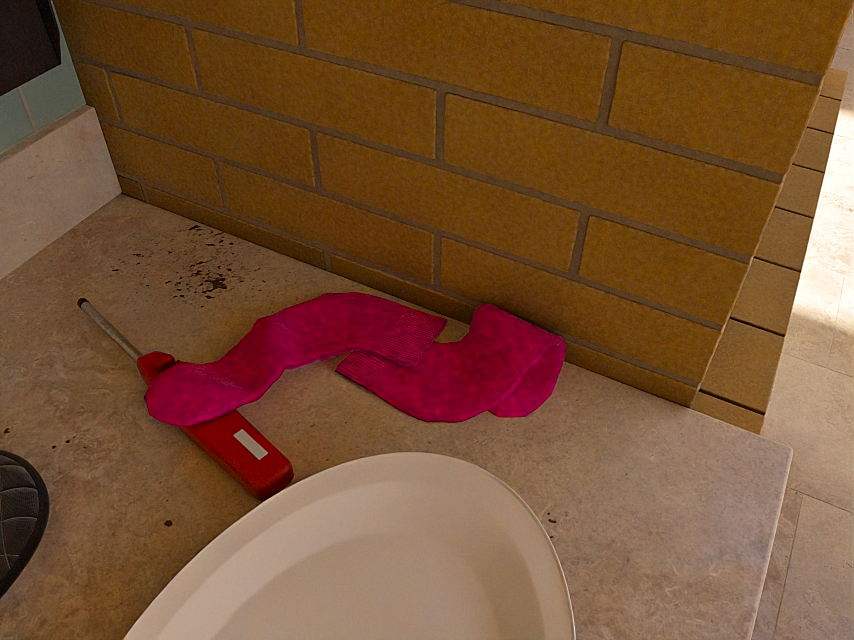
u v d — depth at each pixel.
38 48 0.595
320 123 0.567
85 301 0.625
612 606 0.455
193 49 0.584
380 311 0.620
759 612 1.359
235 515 0.498
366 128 0.547
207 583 0.438
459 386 0.568
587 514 0.501
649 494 0.512
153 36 0.594
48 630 0.439
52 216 0.693
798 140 0.400
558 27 0.427
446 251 0.589
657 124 0.435
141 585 0.461
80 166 0.703
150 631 0.415
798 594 1.384
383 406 0.566
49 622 0.443
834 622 1.344
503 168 0.510
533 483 0.518
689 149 0.437
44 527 0.473
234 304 0.645
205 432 0.521
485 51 0.459
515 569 0.450
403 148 0.543
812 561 1.432
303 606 0.445
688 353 0.535
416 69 0.493
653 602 0.456
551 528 0.493
